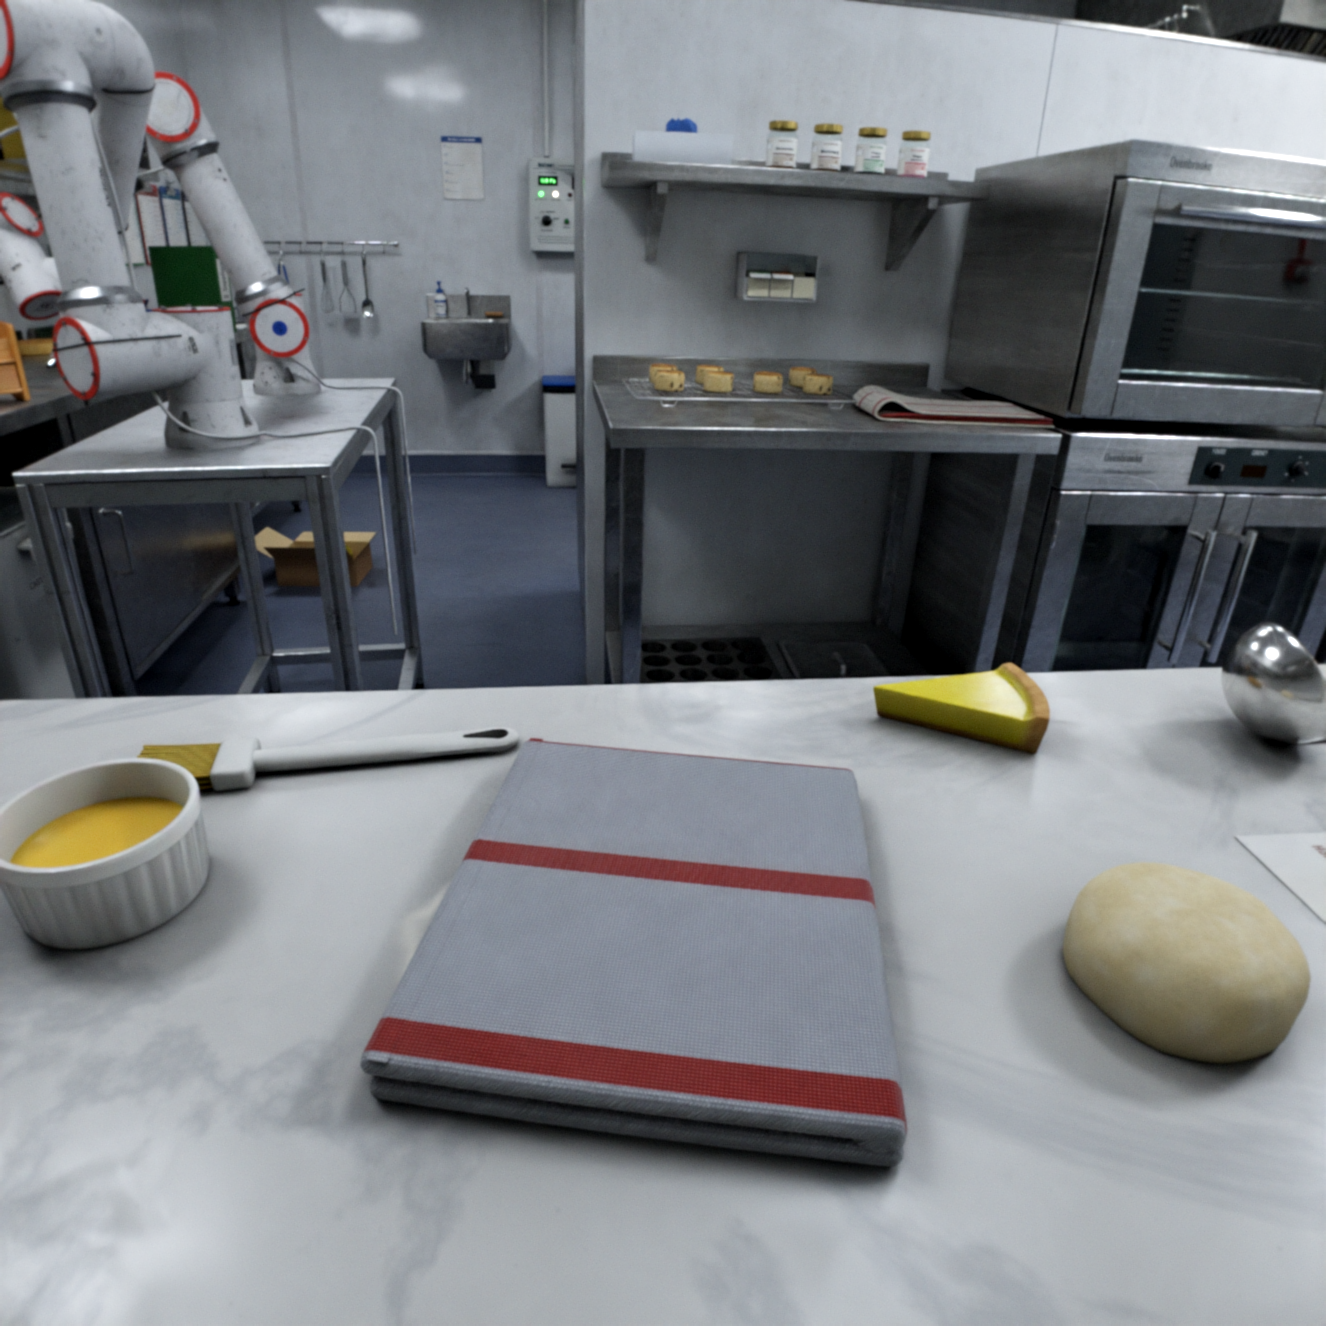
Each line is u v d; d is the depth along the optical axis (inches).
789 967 13.40
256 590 90.28
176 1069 12.09
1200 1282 9.75
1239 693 21.38
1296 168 58.89
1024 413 68.48
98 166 44.80
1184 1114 11.90
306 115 161.07
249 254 64.79
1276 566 77.16
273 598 123.44
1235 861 17.34
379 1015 13.20
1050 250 67.51
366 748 19.60
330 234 170.81
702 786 18.00
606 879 15.20
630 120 75.77
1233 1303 9.51
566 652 109.61
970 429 65.39
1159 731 22.39
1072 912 14.69
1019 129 79.79
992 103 78.53
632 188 78.27
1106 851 17.59
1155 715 23.21
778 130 73.79
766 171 69.96
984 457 79.74
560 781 18.00
